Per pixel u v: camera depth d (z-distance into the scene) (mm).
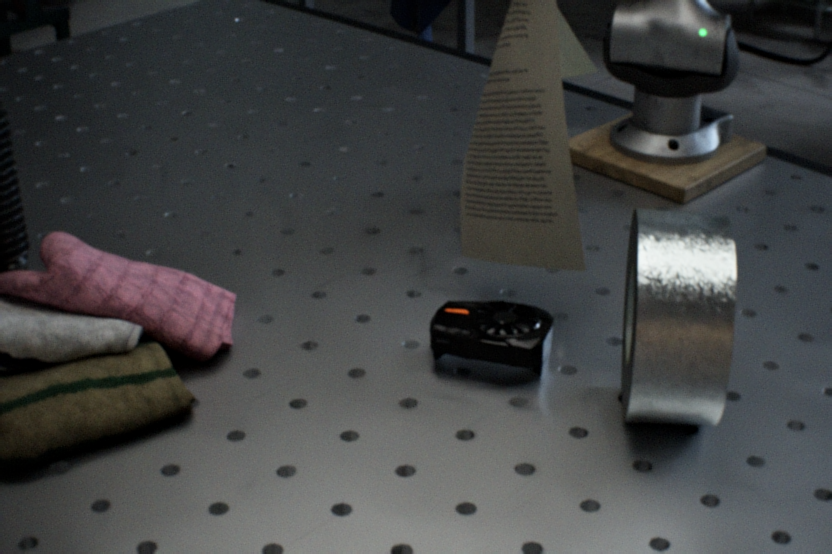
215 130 1206
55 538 648
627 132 1102
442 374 802
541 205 798
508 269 934
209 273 932
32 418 696
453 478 702
